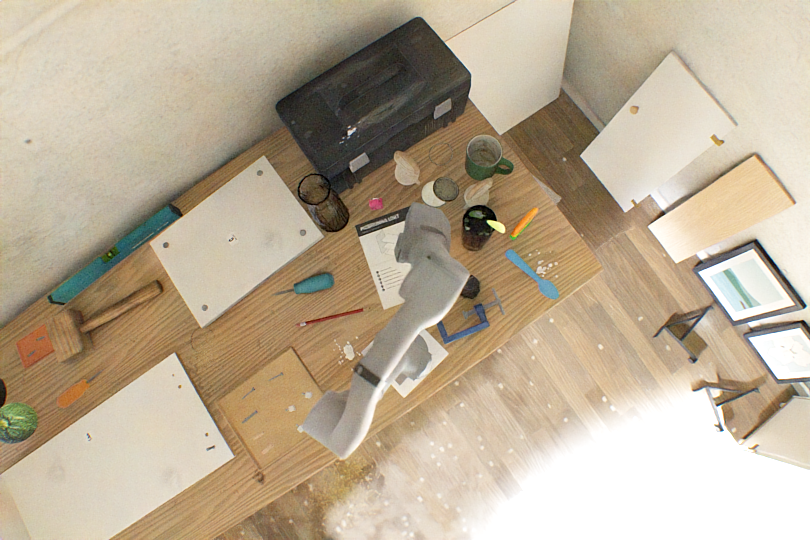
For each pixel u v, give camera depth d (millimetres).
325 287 1127
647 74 1548
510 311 1118
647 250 1890
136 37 766
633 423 1757
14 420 1039
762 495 1671
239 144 1227
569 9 1588
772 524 1646
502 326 1112
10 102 709
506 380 1816
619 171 1832
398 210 1177
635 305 1848
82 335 1115
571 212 1936
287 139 1232
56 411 1116
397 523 1727
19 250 1010
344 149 1025
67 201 988
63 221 1032
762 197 1364
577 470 1734
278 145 1230
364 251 1161
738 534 1647
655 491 1700
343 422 617
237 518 1048
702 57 1296
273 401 1097
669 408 1761
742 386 1760
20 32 629
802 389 1701
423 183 1190
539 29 1588
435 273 666
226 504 1056
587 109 1977
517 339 1845
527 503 1719
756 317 1671
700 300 1838
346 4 1017
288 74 1108
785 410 1639
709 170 1552
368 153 1077
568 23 1651
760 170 1323
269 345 1128
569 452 1749
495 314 1118
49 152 846
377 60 1066
